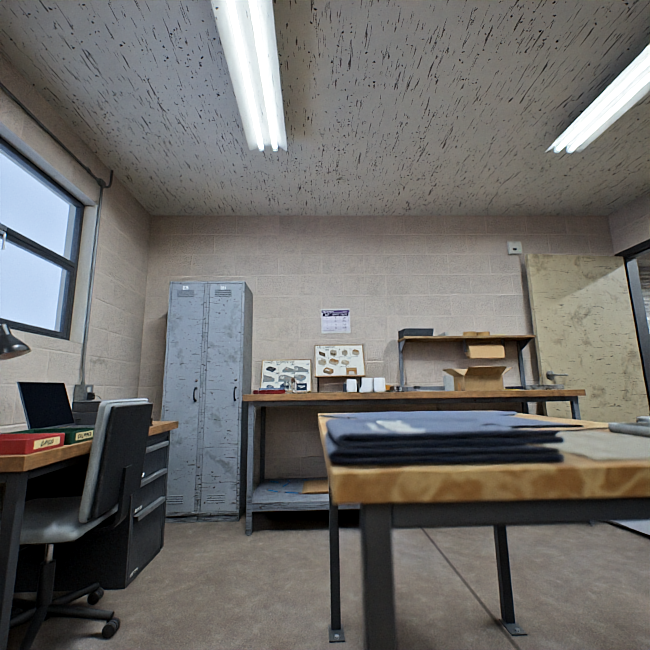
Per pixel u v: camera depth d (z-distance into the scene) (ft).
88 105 7.160
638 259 21.382
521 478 1.549
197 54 6.114
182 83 6.683
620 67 6.487
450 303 11.399
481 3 5.371
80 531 4.321
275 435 10.511
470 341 11.105
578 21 5.658
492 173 9.641
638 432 2.466
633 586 5.642
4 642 3.517
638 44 6.055
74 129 7.805
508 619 4.771
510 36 5.883
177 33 5.751
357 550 7.051
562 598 5.351
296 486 9.258
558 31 5.812
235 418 9.129
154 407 10.553
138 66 6.322
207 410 9.144
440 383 10.926
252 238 11.589
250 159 8.905
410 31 5.776
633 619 4.847
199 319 9.559
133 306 10.378
